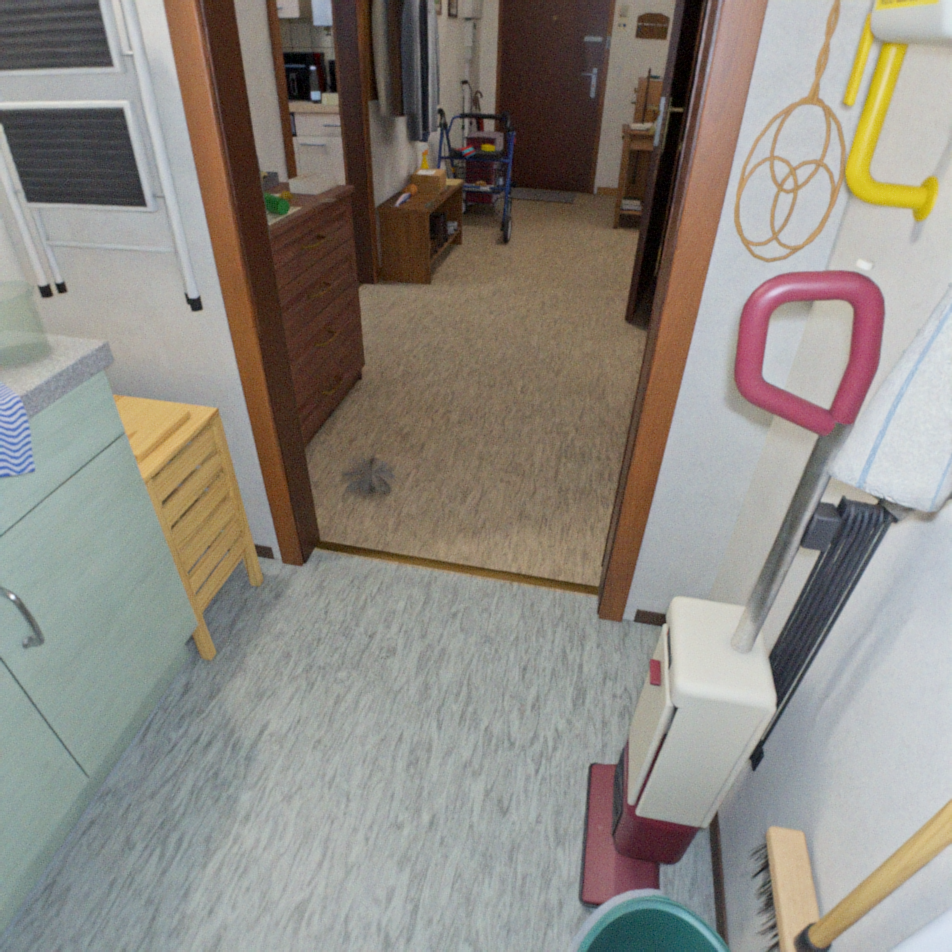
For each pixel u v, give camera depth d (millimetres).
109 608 1123
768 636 1087
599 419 2518
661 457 1331
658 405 1260
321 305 2190
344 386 2516
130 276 1359
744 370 581
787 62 894
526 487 2137
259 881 1124
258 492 1678
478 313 3414
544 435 2410
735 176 1001
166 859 1147
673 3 5031
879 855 631
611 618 1656
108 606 1120
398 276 3786
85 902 1077
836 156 952
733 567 1375
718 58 898
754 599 752
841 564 684
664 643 890
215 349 1428
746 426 1263
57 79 1129
